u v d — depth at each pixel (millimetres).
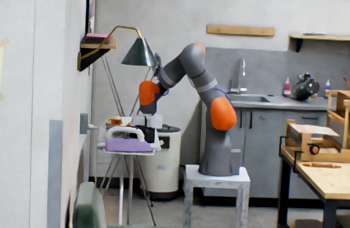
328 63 7618
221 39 7577
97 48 4553
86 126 5210
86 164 6905
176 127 7430
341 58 7614
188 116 7664
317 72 7627
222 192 7177
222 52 7587
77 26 4383
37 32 3350
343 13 7566
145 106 5390
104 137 5374
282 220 6075
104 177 7105
